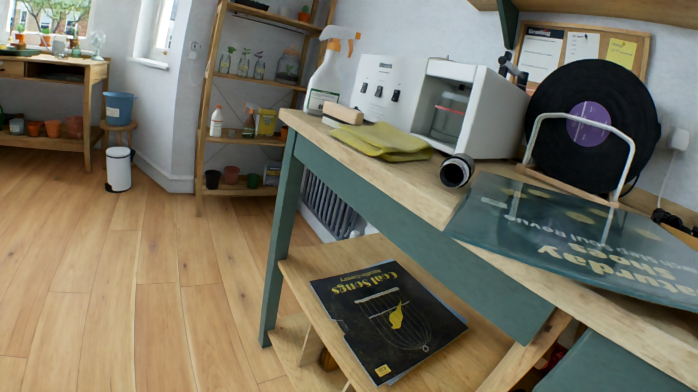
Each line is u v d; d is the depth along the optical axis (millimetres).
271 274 688
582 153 420
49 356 382
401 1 1168
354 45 1468
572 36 558
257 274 1155
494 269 214
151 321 712
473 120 421
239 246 1322
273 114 1725
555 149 471
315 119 573
